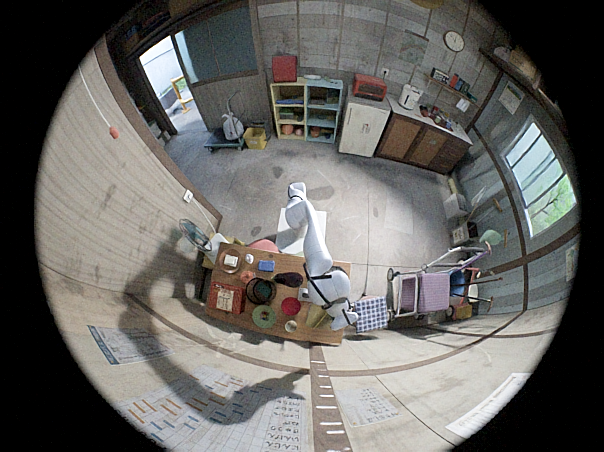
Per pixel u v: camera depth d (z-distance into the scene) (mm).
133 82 1123
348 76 1519
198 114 2834
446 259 1561
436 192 1962
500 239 804
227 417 141
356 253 1626
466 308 1169
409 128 1578
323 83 1505
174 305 821
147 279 731
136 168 605
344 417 198
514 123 602
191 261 1259
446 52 763
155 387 115
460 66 815
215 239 1379
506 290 741
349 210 1826
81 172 218
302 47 1238
